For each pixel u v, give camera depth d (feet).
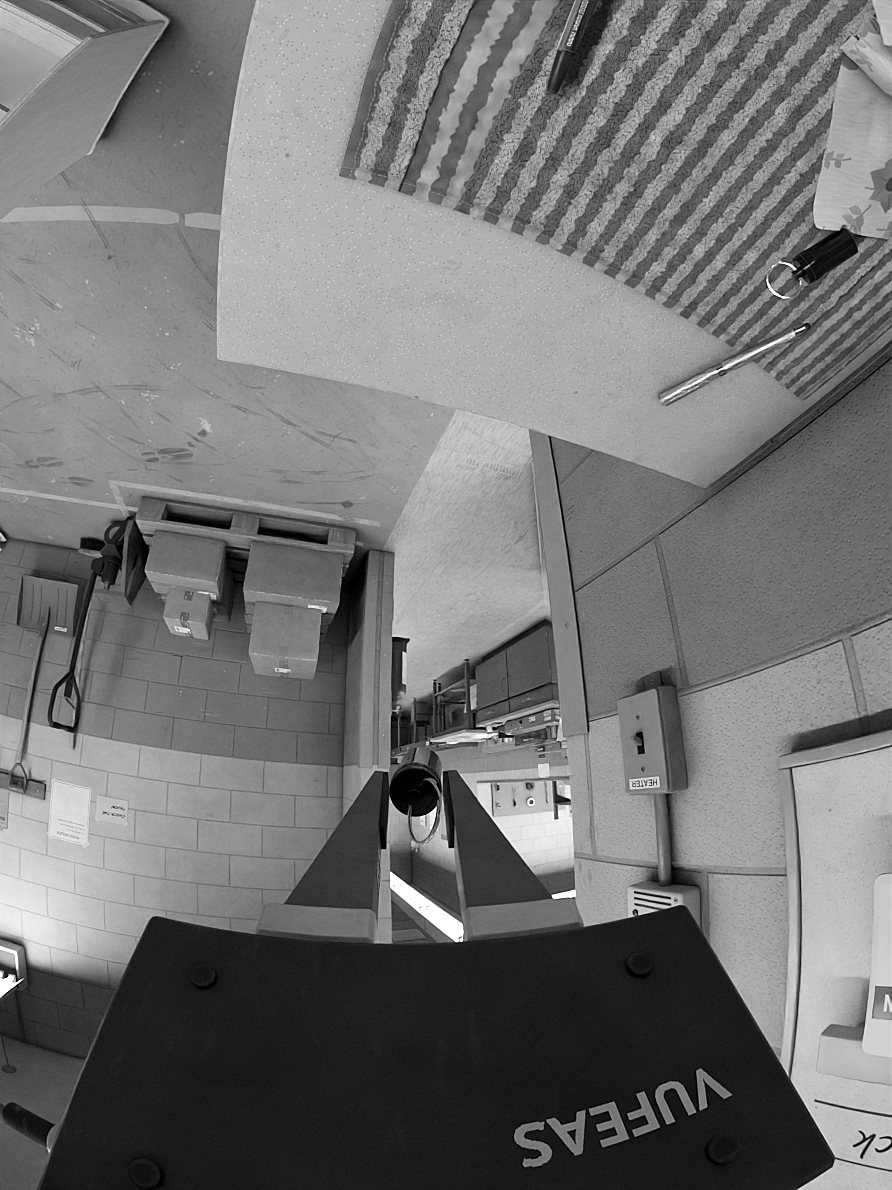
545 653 12.115
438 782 0.556
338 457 6.355
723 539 1.496
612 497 2.151
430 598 11.198
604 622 2.087
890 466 0.909
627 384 1.117
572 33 0.375
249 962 0.234
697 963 0.235
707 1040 0.172
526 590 10.920
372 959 0.255
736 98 0.440
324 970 0.240
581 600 2.286
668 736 1.500
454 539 8.614
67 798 6.329
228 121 2.306
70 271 3.098
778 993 0.828
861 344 0.870
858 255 0.651
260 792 8.060
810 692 1.086
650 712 1.569
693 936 0.260
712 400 1.149
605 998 0.220
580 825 1.964
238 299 0.841
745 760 1.251
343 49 0.420
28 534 7.547
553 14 0.367
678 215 0.676
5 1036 3.109
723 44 0.358
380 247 0.774
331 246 0.761
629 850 1.634
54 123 1.270
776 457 1.298
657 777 1.464
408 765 0.568
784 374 1.013
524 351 1.030
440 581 10.310
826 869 0.832
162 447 5.789
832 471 1.094
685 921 0.276
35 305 3.284
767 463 1.333
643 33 0.375
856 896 0.721
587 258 0.787
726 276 0.783
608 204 0.675
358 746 7.424
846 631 1.008
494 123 0.547
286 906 0.318
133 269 3.320
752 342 0.935
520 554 9.235
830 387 1.044
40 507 6.725
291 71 0.440
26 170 1.377
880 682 0.882
